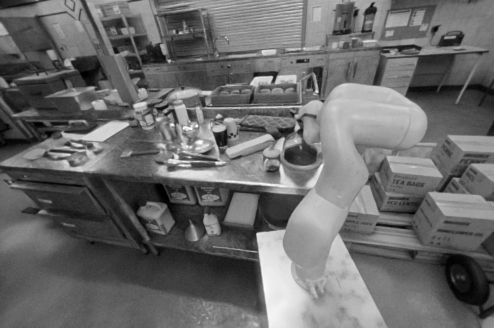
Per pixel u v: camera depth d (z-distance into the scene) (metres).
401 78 3.013
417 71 3.403
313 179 0.794
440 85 3.447
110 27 3.881
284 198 1.274
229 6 3.485
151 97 1.911
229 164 0.927
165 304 1.267
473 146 1.395
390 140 0.350
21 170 1.137
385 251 1.372
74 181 1.083
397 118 0.337
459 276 1.110
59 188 1.107
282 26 3.492
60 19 4.290
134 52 3.961
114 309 1.273
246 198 1.613
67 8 4.125
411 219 1.415
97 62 4.568
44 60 4.875
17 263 1.614
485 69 3.283
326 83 3.211
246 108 1.283
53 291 1.404
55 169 1.058
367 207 1.286
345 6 2.953
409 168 1.339
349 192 0.382
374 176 1.594
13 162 1.169
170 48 4.101
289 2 3.279
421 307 1.124
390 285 1.225
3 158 3.170
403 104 0.360
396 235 1.331
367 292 0.629
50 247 1.707
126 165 1.018
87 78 5.023
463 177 1.368
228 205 1.589
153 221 1.349
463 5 2.913
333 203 0.413
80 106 1.729
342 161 0.347
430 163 1.357
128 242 1.441
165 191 1.688
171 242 1.376
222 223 1.423
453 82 3.477
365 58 2.904
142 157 1.066
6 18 3.873
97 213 1.206
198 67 3.511
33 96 1.902
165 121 1.213
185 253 1.535
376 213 1.243
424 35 3.184
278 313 0.608
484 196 1.225
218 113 1.347
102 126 1.473
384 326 0.559
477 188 1.270
